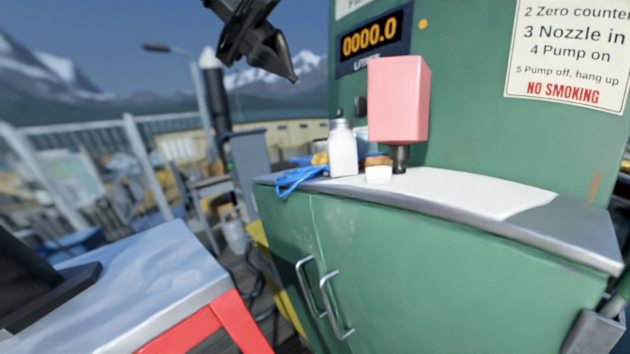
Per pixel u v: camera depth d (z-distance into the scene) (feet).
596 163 0.964
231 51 0.427
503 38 0.777
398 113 0.812
